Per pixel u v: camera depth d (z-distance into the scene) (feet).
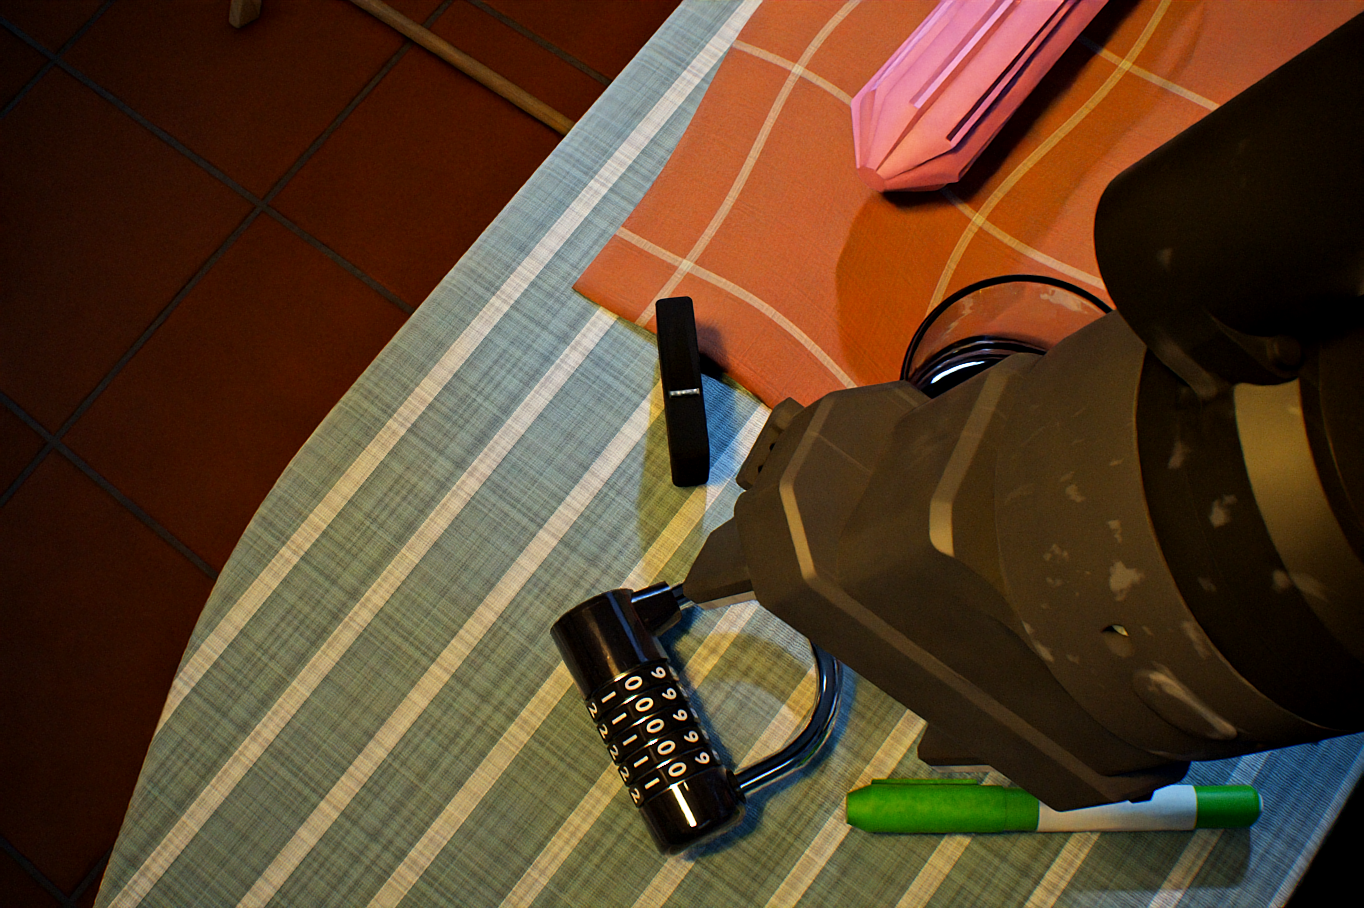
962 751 1.373
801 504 1.163
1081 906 1.714
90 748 4.825
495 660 1.876
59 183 5.568
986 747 1.216
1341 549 0.778
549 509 1.938
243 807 1.836
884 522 1.108
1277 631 0.813
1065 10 1.965
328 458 1.985
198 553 5.029
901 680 1.198
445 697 1.865
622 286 2.033
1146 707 0.933
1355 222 0.694
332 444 1.991
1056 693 1.113
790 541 1.162
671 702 1.750
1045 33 1.952
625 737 1.741
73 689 4.898
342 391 5.189
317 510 1.962
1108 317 0.993
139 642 4.937
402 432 1.990
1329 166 0.690
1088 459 0.917
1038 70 1.965
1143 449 0.871
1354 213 0.691
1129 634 0.904
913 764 1.790
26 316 5.387
